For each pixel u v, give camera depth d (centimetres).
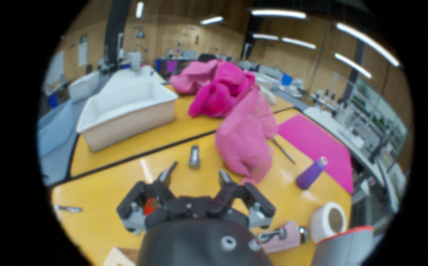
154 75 89.3
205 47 424.2
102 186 15.2
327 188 28.5
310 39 306.7
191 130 40.2
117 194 16.0
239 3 337.1
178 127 40.0
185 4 241.0
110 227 9.5
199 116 48.7
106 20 99.6
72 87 25.6
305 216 20.7
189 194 22.5
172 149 31.5
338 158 44.9
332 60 275.4
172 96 38.0
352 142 69.8
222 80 41.4
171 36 308.6
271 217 7.9
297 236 14.9
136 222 5.3
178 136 36.4
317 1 156.5
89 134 16.9
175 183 23.7
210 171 28.7
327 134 67.6
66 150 13.0
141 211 6.7
